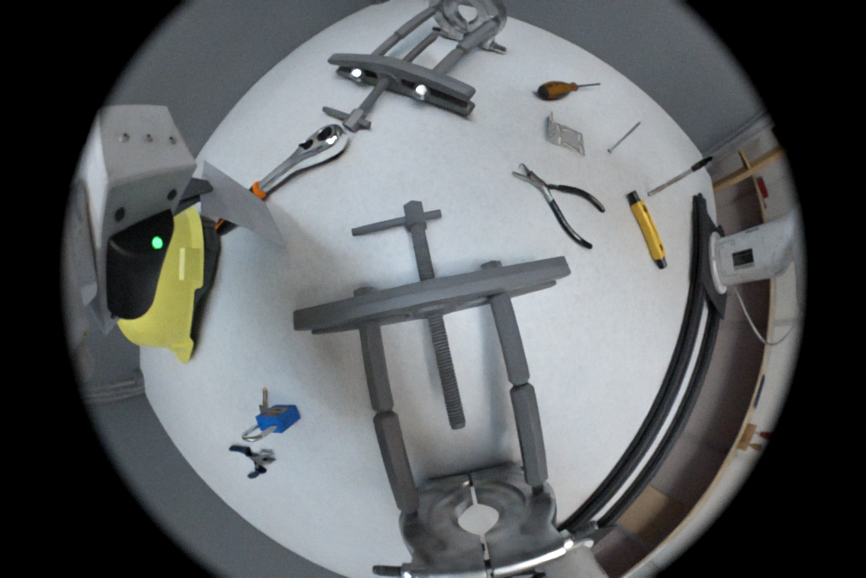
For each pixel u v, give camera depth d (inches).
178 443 7.70
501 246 9.65
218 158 10.69
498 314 7.48
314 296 9.44
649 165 10.37
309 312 7.07
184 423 8.17
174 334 6.77
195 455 7.74
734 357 13.77
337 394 8.91
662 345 8.91
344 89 11.00
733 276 5.93
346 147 10.35
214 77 7.38
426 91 9.15
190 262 7.24
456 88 8.25
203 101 8.09
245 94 11.64
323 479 8.23
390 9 13.11
